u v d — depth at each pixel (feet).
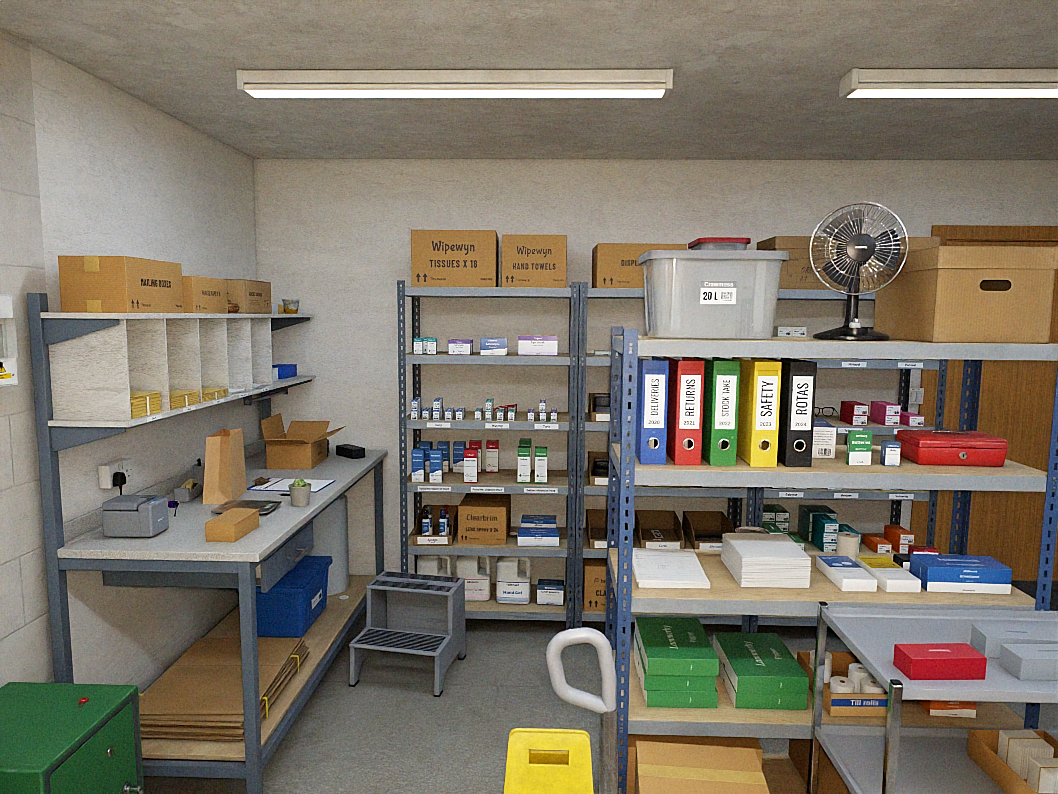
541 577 13.742
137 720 7.152
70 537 8.024
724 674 7.582
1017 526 13.333
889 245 6.885
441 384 13.378
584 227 12.965
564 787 5.967
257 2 6.454
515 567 12.627
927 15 6.605
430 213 13.026
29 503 7.562
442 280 11.875
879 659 5.655
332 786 8.435
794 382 6.721
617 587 6.841
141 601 9.647
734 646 7.716
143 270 7.862
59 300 7.981
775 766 8.190
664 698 7.124
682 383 6.755
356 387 13.437
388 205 13.034
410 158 12.881
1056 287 12.818
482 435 13.463
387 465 13.589
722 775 6.087
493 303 13.174
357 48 7.553
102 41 7.420
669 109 9.684
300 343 13.376
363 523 13.734
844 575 7.061
